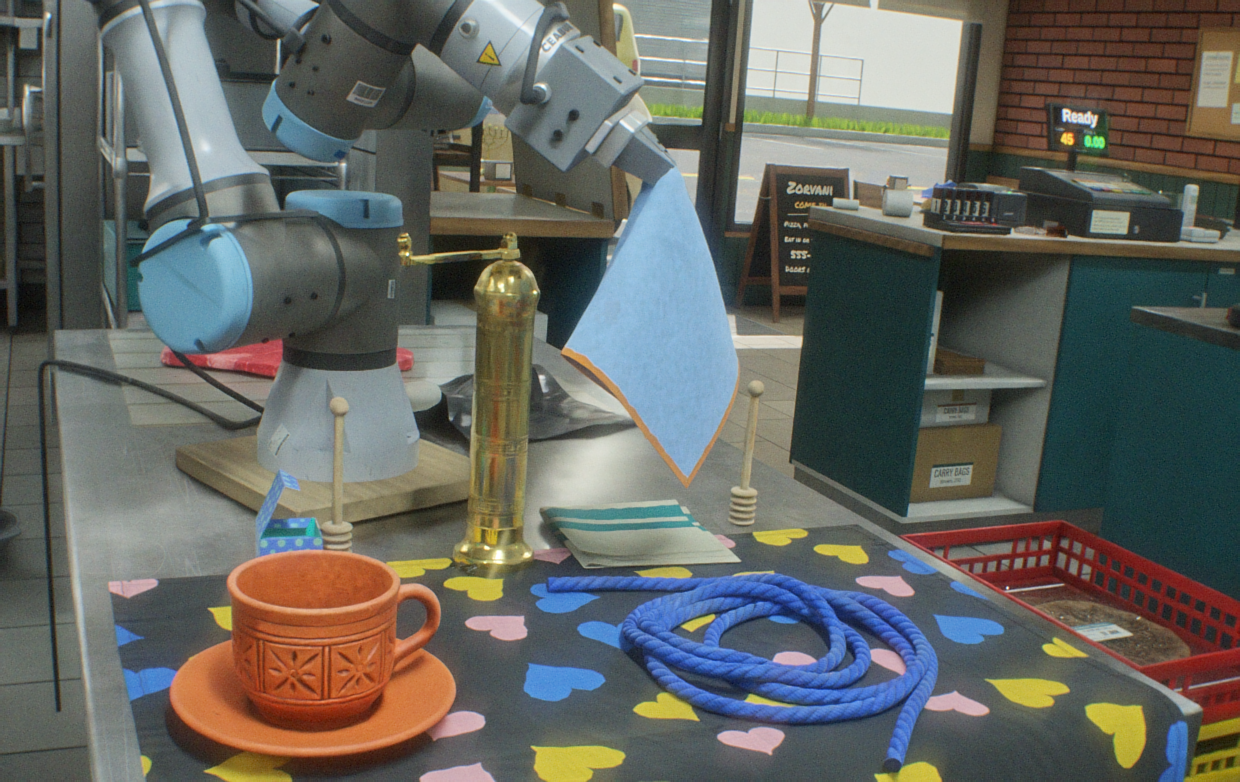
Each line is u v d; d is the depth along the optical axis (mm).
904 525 3805
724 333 835
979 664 779
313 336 972
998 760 671
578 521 970
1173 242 3974
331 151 816
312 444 985
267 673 609
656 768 620
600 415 1308
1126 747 706
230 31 3710
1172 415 2424
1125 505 2546
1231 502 2302
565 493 1058
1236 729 1982
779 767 632
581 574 880
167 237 847
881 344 3798
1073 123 4051
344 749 589
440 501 1002
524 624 792
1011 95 8472
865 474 3901
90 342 1492
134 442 1109
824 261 4050
